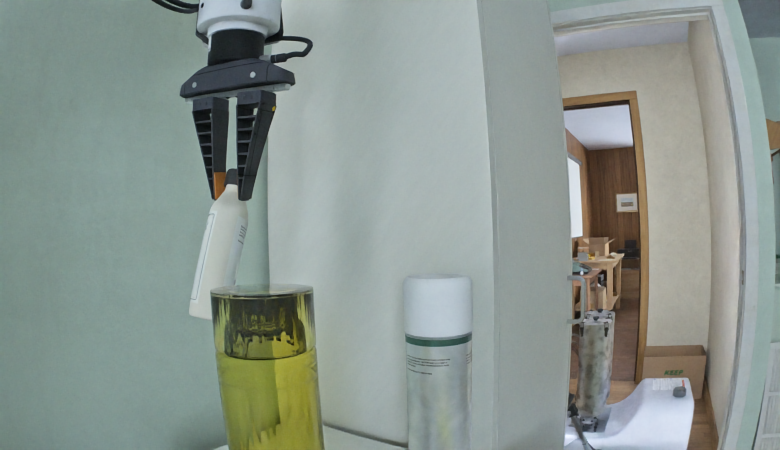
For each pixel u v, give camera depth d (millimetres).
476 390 522
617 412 1933
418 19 575
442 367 396
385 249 597
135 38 518
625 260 6463
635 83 2850
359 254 619
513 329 575
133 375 501
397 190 588
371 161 611
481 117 526
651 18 1595
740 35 1345
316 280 662
